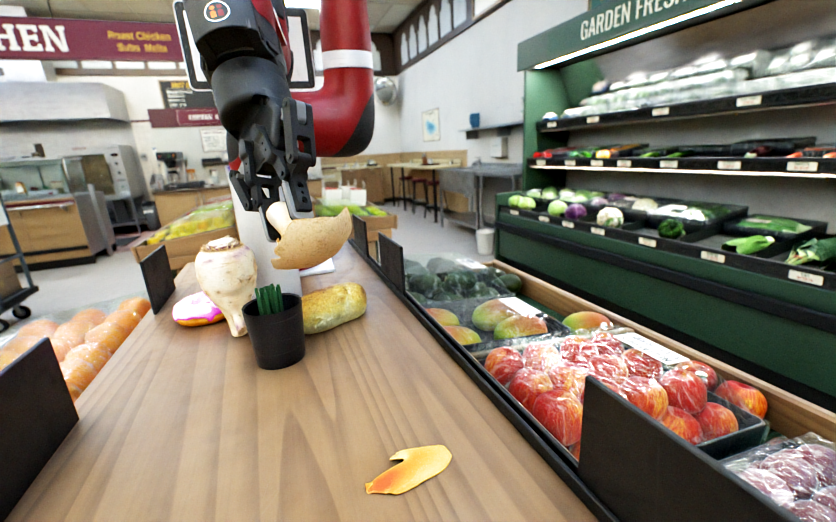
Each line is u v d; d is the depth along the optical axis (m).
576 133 3.717
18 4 5.753
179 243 2.069
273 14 0.426
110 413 0.422
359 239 0.999
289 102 0.331
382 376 0.459
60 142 6.802
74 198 4.775
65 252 4.861
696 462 0.197
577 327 0.848
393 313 0.634
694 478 0.200
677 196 2.871
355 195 3.025
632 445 0.236
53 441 0.368
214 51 0.358
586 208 2.923
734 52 2.321
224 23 0.336
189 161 5.576
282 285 0.651
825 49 1.974
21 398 0.336
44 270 4.854
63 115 5.995
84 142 6.921
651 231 2.401
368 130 0.821
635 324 0.844
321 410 0.405
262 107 0.362
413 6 6.845
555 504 0.284
